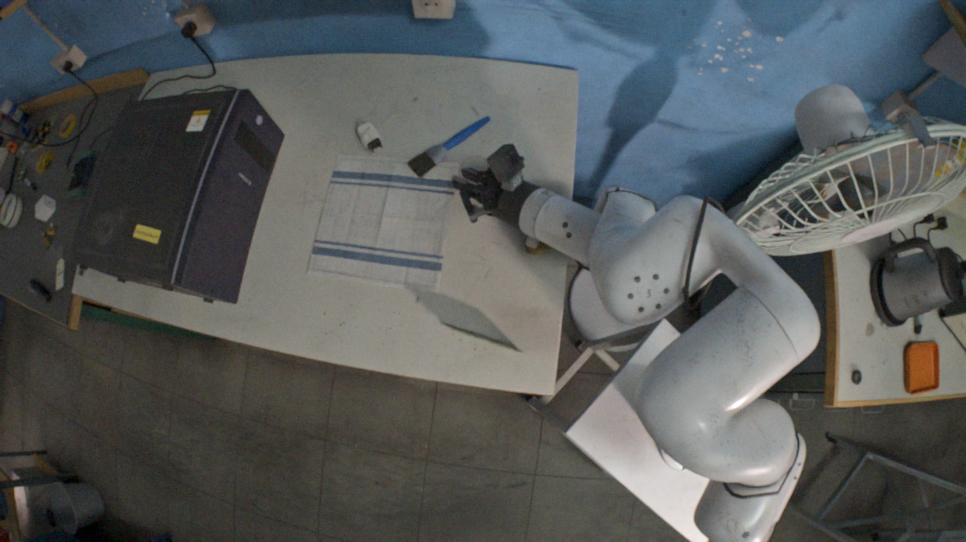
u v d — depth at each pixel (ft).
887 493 4.368
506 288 2.373
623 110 3.178
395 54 2.765
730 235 1.012
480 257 2.413
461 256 2.412
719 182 3.997
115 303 2.283
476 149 2.577
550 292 2.373
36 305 2.300
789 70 2.221
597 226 1.679
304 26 2.505
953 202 2.008
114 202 1.868
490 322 2.327
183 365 4.762
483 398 4.806
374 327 2.306
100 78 2.682
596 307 4.960
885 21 1.439
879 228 1.215
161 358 4.766
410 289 2.358
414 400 4.781
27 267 2.382
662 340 2.474
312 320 2.306
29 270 2.376
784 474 1.087
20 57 1.937
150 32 2.295
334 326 2.301
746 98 2.654
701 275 1.122
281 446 4.582
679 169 3.921
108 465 4.284
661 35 2.288
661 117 3.162
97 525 3.967
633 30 2.304
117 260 1.782
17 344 4.596
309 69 2.737
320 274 2.367
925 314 2.246
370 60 2.751
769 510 1.072
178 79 2.746
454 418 4.743
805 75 2.204
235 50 2.709
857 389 2.113
